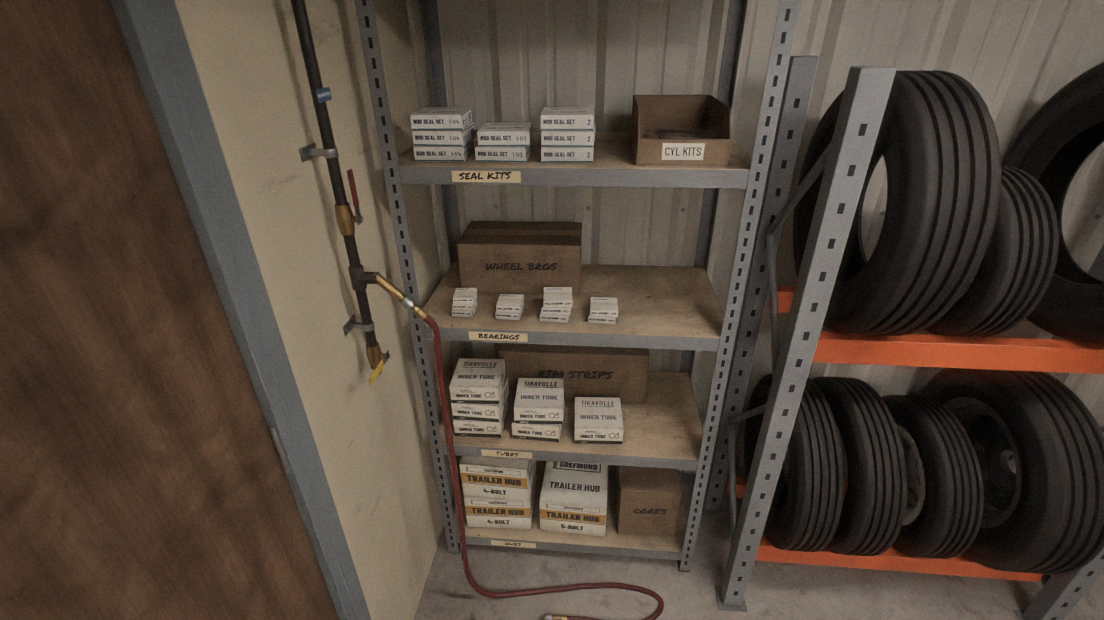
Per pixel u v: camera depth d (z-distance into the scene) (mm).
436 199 1674
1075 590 1474
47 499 520
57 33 515
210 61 711
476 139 1401
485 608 1667
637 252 1693
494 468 1678
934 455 1399
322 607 1074
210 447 741
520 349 1688
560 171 1138
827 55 1376
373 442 1289
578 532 1788
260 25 812
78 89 537
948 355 1218
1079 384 1775
